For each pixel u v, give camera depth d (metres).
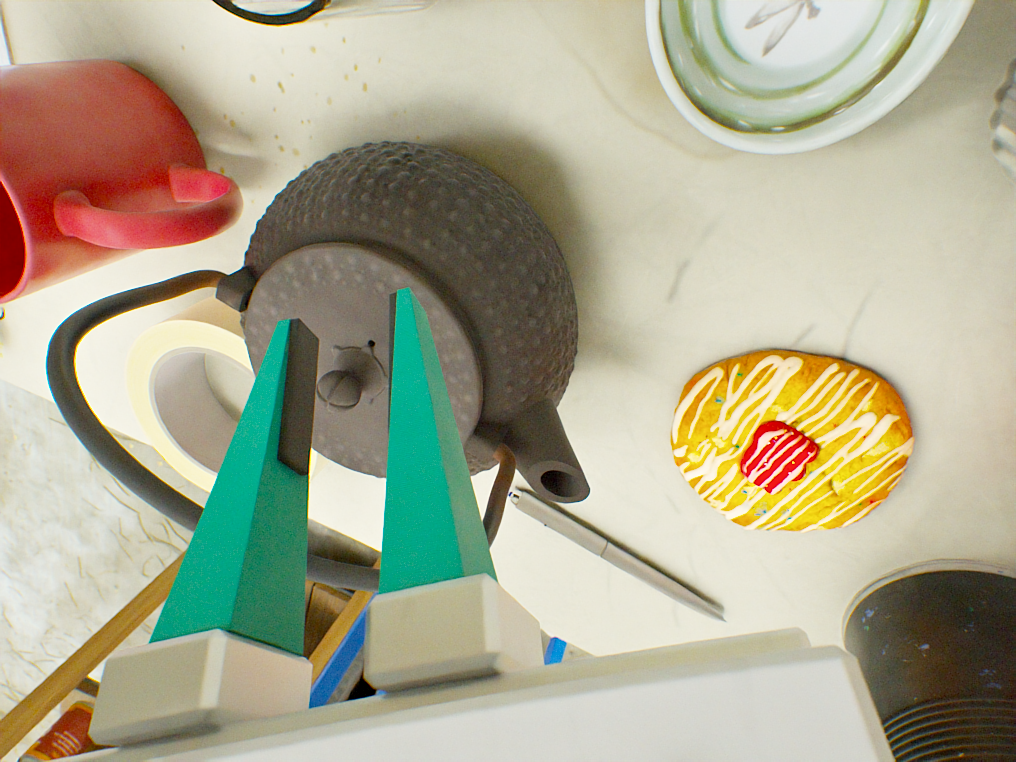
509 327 0.256
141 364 0.366
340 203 0.252
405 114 0.303
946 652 0.290
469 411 0.262
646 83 0.270
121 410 0.445
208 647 0.101
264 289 0.262
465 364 0.252
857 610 0.345
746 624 0.381
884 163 0.261
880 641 0.316
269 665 0.111
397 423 0.119
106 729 0.099
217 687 0.099
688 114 0.249
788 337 0.300
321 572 0.196
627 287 0.310
